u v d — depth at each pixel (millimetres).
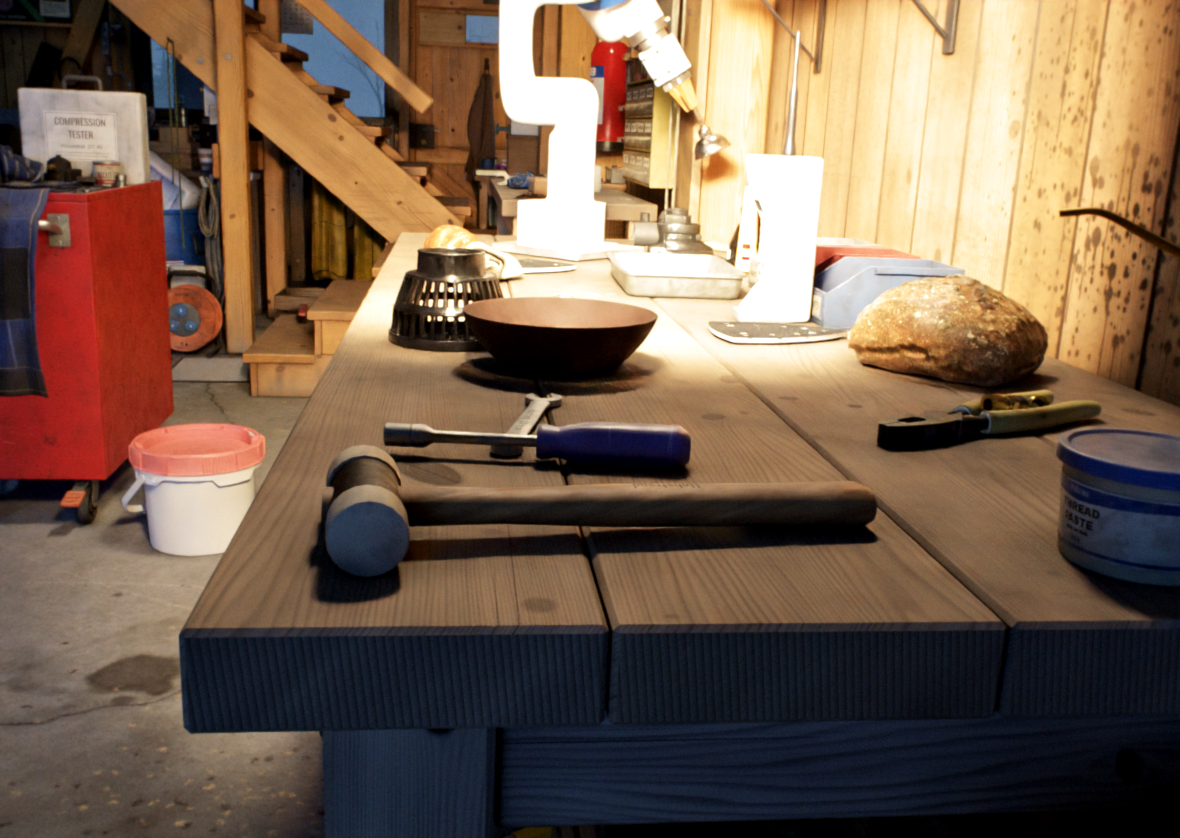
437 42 8147
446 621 504
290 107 5151
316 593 528
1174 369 1019
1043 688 538
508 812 637
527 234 1971
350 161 5240
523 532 619
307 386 4524
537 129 6471
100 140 3347
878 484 733
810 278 1346
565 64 5034
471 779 606
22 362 2799
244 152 5065
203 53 5053
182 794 1856
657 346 1176
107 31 7861
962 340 1033
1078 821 1167
